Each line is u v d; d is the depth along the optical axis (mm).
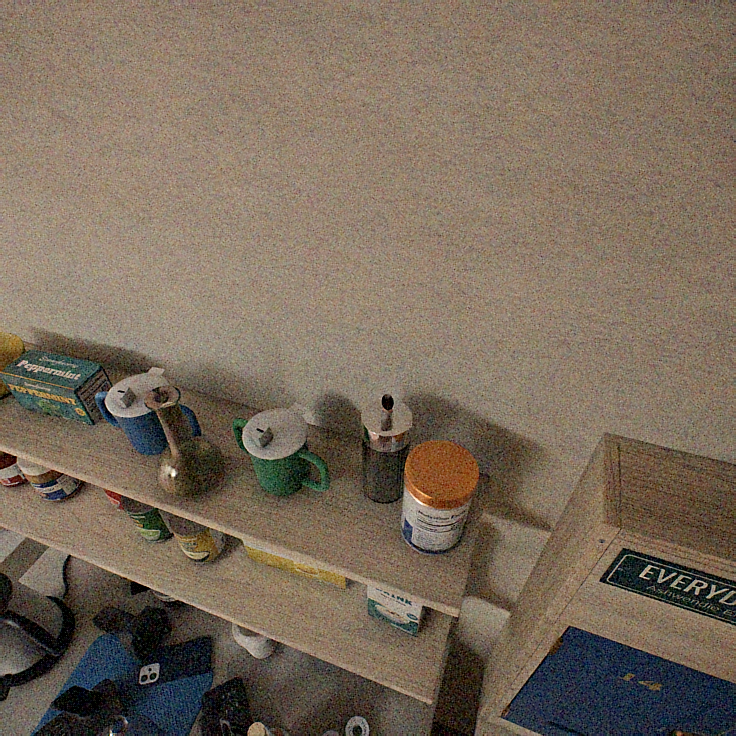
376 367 629
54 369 728
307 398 721
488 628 1021
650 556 485
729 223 387
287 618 793
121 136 532
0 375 724
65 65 500
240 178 515
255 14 407
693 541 465
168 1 424
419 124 418
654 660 618
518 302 497
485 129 403
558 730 906
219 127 485
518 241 455
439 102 402
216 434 739
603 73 353
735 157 358
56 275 738
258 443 590
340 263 542
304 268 564
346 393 683
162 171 544
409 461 547
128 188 577
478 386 590
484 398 599
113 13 448
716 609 502
